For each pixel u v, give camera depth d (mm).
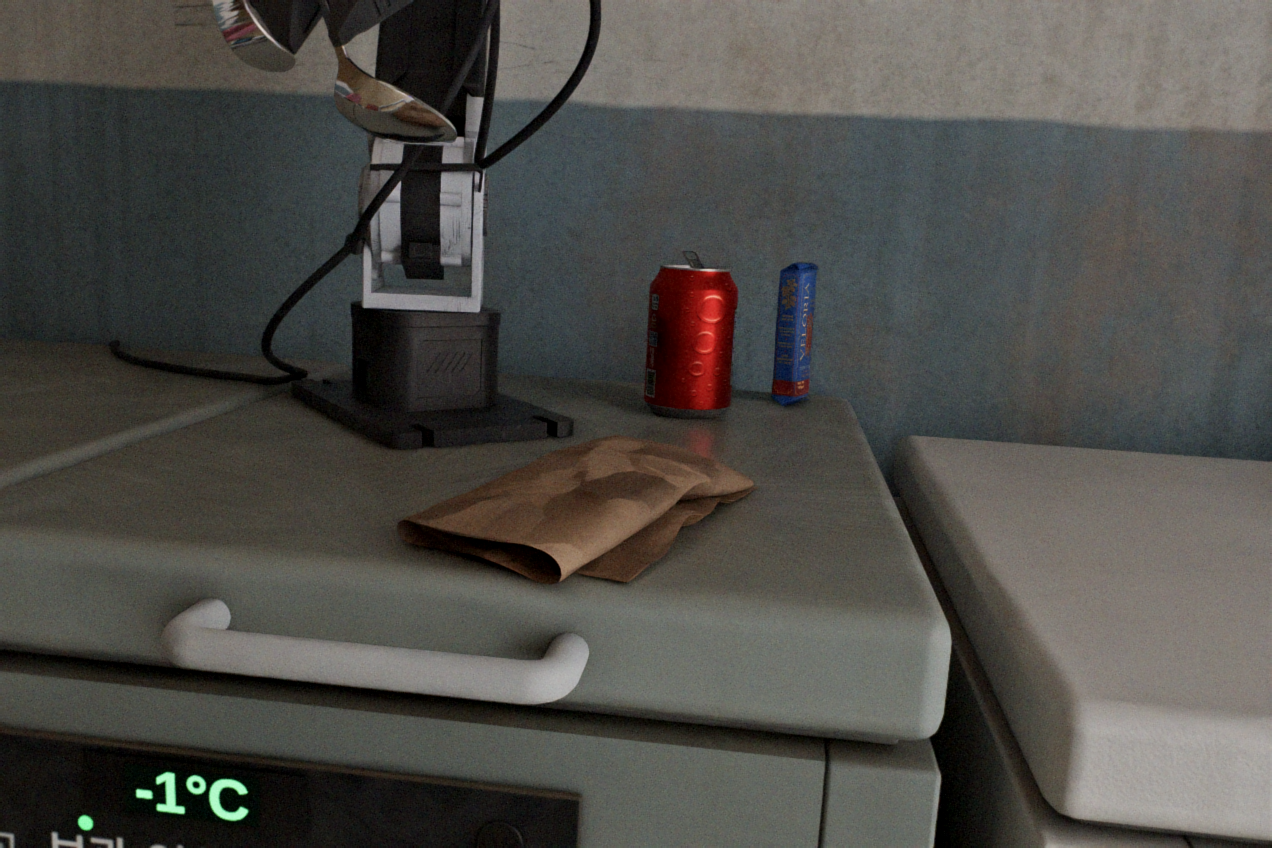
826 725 419
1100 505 715
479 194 697
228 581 439
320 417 725
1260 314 944
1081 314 963
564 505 452
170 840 459
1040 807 443
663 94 976
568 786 436
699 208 989
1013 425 988
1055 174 945
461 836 441
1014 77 935
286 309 708
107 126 1048
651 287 788
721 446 699
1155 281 950
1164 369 962
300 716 446
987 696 547
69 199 1066
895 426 1002
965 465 818
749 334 1004
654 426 754
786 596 422
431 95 717
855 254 979
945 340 982
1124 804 408
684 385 777
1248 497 761
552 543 423
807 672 415
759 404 870
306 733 447
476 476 587
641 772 431
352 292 1046
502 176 1007
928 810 418
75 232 1072
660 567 449
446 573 433
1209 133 923
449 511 449
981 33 932
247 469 576
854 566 464
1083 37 923
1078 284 959
